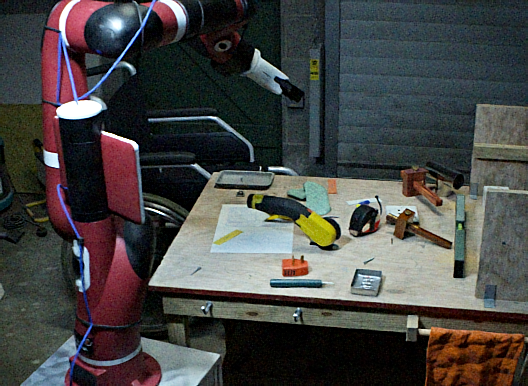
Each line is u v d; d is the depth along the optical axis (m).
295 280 2.108
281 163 4.698
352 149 4.393
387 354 2.662
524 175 2.475
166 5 1.664
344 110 4.305
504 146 2.428
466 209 2.459
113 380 1.813
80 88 1.748
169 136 3.532
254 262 2.230
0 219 4.406
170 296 2.170
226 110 4.692
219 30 1.942
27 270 3.927
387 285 2.108
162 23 1.633
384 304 2.045
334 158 4.422
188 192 3.131
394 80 4.180
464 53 4.038
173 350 1.980
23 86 4.552
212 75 4.581
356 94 4.249
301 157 4.562
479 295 2.038
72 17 1.627
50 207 1.839
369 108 4.272
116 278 1.718
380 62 4.147
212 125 4.730
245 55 2.037
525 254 1.959
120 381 1.818
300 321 2.131
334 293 2.085
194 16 1.709
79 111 1.549
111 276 1.718
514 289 2.010
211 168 3.547
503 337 1.981
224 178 2.692
